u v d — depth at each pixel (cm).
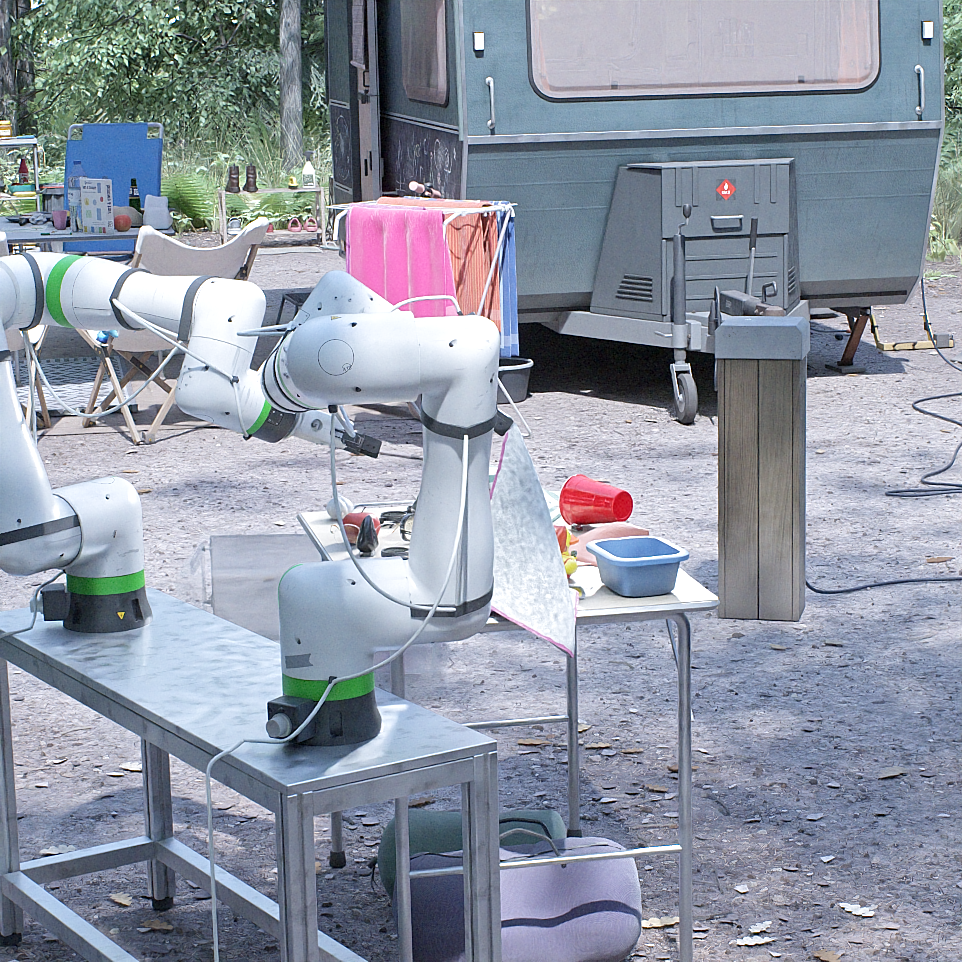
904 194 1015.6
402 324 323.7
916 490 814.6
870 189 1011.1
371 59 1126.4
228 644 400.6
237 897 418.1
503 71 962.8
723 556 650.1
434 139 1026.3
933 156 1009.5
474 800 344.6
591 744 542.8
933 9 997.2
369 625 342.6
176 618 418.6
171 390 944.1
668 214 962.6
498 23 960.5
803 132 990.1
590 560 414.4
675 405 963.7
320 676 342.7
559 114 969.1
